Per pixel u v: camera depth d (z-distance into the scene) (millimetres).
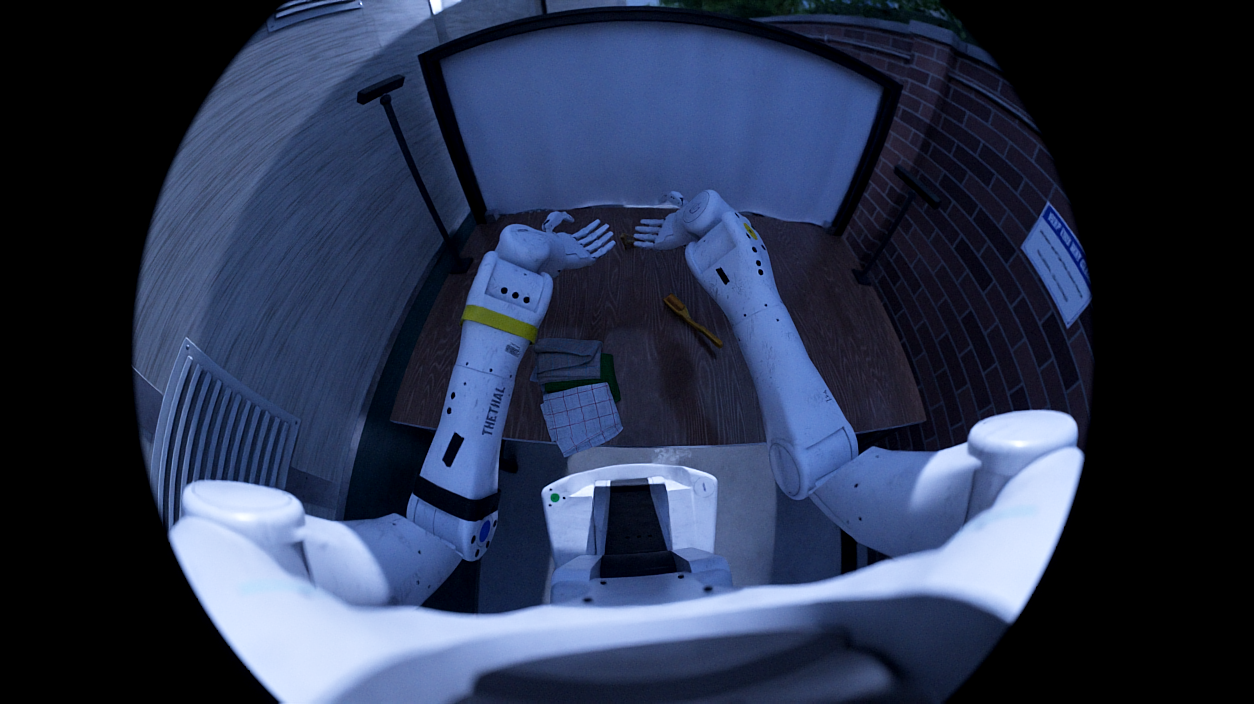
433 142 641
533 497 1133
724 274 347
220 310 149
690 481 802
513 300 332
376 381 565
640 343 606
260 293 234
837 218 775
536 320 342
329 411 413
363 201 452
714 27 368
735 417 511
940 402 619
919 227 670
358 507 448
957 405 528
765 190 782
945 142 369
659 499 702
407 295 676
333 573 82
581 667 54
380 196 503
